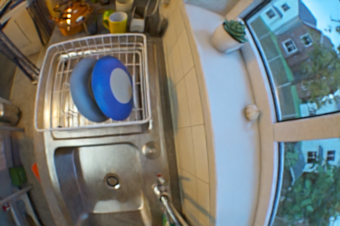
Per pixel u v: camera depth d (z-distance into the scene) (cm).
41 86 33.8
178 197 46.0
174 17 38.0
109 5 46.6
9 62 71.1
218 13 34.2
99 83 26.0
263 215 25.3
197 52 28.1
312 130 15.2
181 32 34.7
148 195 42.6
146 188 42.8
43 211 76.8
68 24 32.1
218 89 28.0
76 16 32.0
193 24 29.2
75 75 23.9
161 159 45.9
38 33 63.8
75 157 49.3
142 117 46.0
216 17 33.4
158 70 50.1
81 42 41.1
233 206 26.0
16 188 60.2
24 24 41.6
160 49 51.6
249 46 29.7
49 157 32.5
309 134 16.0
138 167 55.5
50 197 29.5
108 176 53.2
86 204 46.8
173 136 48.6
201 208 31.2
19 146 79.5
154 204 42.6
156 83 48.7
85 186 48.6
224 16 35.3
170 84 49.5
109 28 43.5
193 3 30.2
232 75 30.3
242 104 30.1
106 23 43.6
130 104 37.8
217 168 25.5
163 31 52.3
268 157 27.8
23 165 78.3
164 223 38.2
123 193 54.0
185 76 36.1
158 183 38.7
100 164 52.9
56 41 36.7
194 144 34.5
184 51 34.7
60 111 36.8
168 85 50.4
